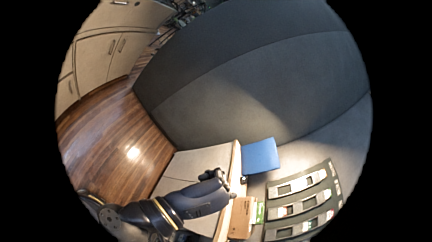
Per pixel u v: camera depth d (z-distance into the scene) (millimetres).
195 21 489
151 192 694
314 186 300
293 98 610
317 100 533
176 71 729
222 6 392
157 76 787
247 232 217
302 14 225
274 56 510
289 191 428
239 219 313
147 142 951
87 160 241
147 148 922
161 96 892
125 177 543
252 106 740
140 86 894
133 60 706
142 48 645
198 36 553
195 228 281
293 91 585
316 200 192
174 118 996
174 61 686
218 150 852
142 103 1018
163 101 920
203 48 597
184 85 780
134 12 213
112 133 600
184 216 78
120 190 415
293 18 289
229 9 399
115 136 623
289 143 811
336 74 327
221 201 109
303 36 339
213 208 101
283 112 692
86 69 197
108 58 361
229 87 709
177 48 625
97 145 404
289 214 264
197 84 752
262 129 822
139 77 835
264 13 354
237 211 366
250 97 708
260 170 616
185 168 836
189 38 570
